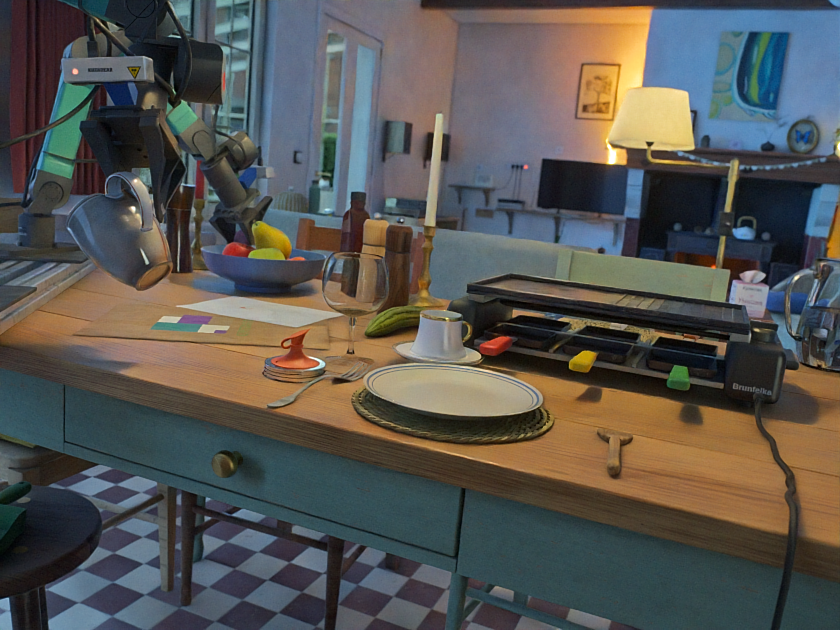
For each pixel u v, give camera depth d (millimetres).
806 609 594
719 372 944
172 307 1172
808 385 1052
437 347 919
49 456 1294
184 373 814
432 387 813
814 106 5816
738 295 2740
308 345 996
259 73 4724
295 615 1634
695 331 921
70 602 1599
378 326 1095
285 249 1439
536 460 648
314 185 5176
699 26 6070
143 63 756
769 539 549
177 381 782
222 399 738
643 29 6891
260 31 4666
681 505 578
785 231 6631
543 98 7343
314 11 5088
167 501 1627
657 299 1083
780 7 5552
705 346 1071
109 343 914
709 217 6872
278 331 1069
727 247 6402
